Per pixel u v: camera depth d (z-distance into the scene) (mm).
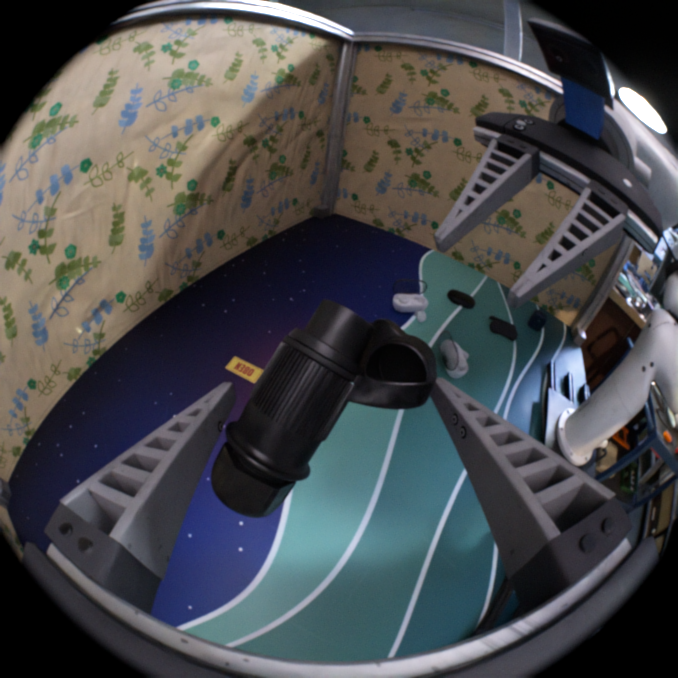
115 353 405
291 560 246
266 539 261
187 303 518
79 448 264
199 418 70
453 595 210
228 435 77
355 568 246
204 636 130
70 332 307
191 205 452
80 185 209
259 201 618
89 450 270
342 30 340
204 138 375
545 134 78
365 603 210
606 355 750
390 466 348
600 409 273
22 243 143
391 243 781
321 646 155
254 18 196
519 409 427
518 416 417
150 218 381
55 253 223
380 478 335
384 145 653
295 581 226
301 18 240
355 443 368
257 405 78
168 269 482
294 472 77
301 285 591
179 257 494
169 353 428
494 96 382
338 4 879
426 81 447
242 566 229
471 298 614
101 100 131
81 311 320
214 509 275
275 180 622
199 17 113
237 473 73
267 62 336
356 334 83
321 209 825
